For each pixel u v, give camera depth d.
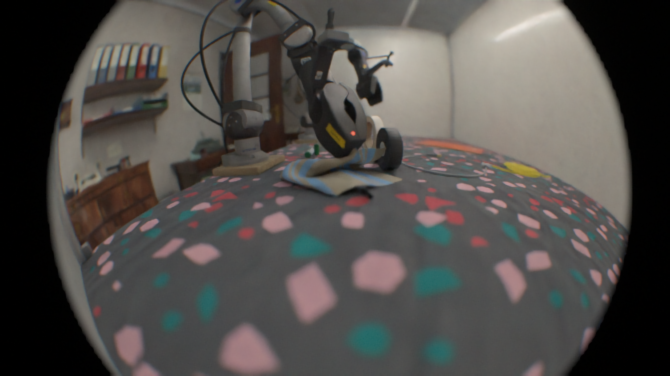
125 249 0.100
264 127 1.918
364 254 0.132
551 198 0.182
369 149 0.303
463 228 0.151
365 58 0.649
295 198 0.238
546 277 0.064
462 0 0.921
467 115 0.984
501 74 0.531
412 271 0.111
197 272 0.104
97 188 0.318
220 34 1.429
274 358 0.057
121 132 0.628
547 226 0.119
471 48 0.707
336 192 0.233
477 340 0.052
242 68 0.326
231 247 0.138
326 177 0.271
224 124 0.342
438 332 0.065
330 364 0.057
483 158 0.511
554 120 0.283
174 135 1.253
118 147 0.624
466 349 0.050
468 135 1.010
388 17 1.801
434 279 0.101
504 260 0.099
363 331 0.074
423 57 1.075
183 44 0.970
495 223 0.150
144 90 0.729
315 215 0.193
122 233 0.125
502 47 0.435
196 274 0.102
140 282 0.073
